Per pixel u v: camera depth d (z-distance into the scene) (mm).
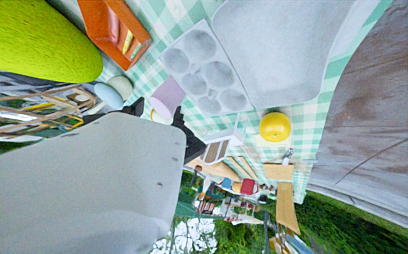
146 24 162
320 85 119
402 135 880
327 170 1595
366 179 1448
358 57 595
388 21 524
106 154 64
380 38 551
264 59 152
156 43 186
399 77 640
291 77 155
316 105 172
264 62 156
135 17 156
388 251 2154
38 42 175
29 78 1838
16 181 50
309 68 130
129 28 147
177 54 190
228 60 144
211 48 164
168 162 85
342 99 757
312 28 106
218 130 349
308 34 111
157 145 93
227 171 549
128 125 99
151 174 69
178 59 196
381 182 1399
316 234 2329
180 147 105
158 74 251
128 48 211
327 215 2379
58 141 66
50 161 56
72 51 191
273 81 174
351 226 2240
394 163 1109
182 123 154
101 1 159
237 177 619
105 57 260
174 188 71
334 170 1530
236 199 3111
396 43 561
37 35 174
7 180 51
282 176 469
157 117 308
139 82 298
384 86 670
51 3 207
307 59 126
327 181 1894
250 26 124
